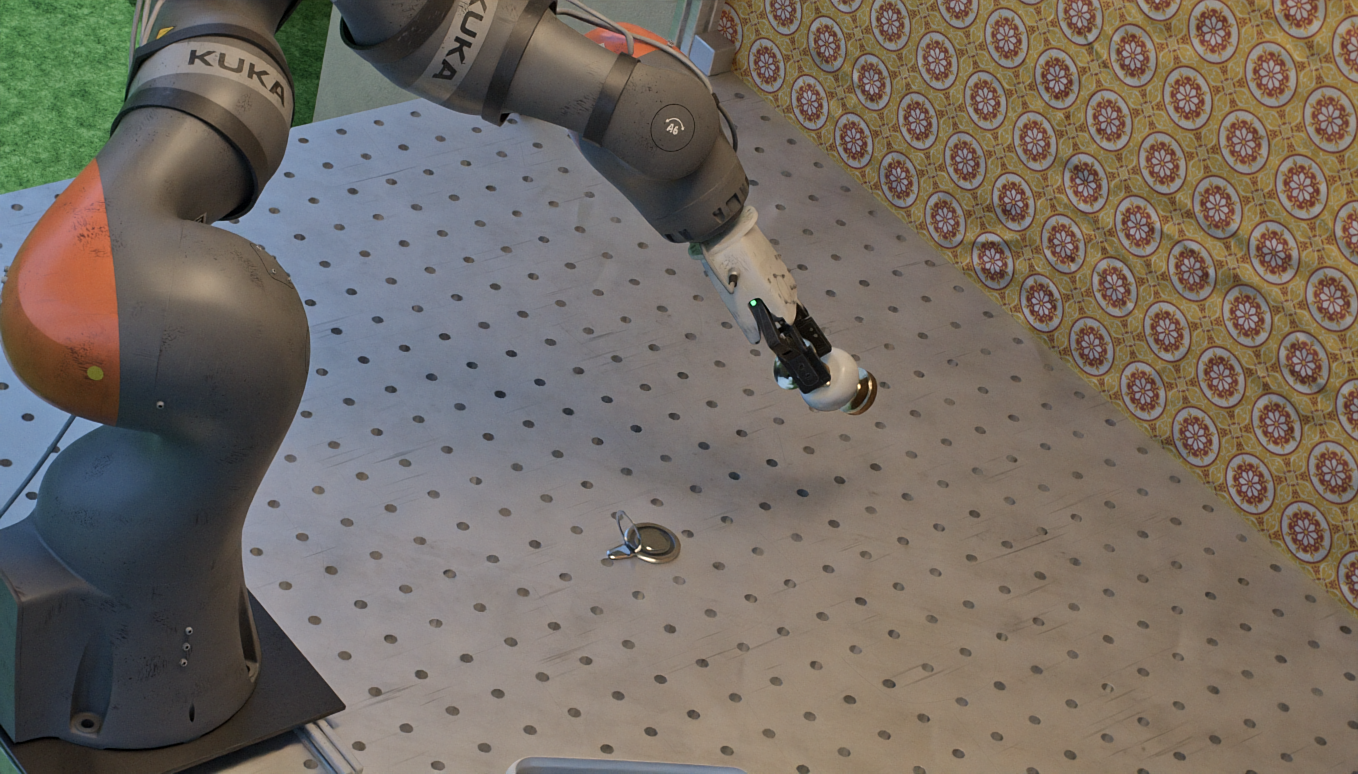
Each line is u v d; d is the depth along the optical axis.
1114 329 3.240
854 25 3.441
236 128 2.448
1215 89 3.043
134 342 2.318
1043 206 3.277
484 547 2.869
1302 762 2.885
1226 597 3.055
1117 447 3.213
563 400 3.069
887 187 3.467
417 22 2.622
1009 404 3.230
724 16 3.618
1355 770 2.892
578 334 3.161
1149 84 3.111
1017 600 2.980
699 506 2.986
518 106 2.676
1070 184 3.236
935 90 3.364
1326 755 2.900
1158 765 2.837
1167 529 3.121
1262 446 3.115
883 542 3.004
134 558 2.447
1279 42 2.964
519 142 3.415
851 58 3.459
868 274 3.362
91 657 2.502
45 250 2.350
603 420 3.058
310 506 2.861
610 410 3.073
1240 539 3.146
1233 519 3.159
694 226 2.770
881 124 3.448
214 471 2.409
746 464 3.053
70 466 2.481
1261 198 3.032
